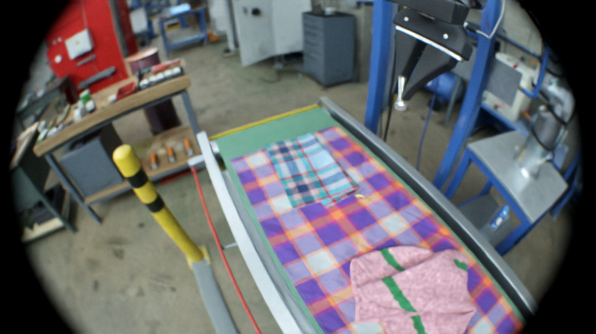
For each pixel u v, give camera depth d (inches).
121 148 28.89
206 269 49.84
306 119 34.10
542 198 24.11
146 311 41.04
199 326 39.99
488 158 31.07
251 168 27.68
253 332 39.68
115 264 49.14
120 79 106.84
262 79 117.25
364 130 31.02
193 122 55.04
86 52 85.60
